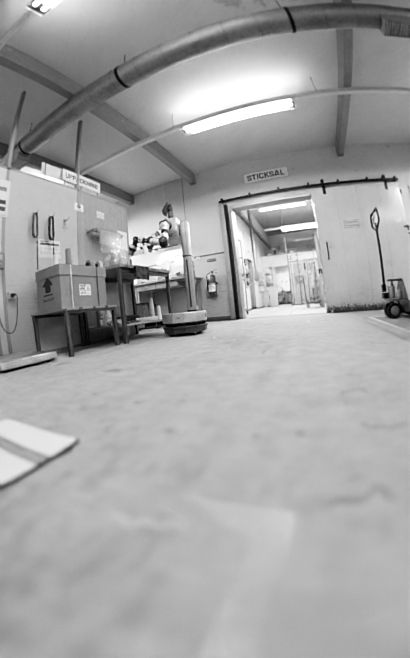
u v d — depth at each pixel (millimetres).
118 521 320
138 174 4837
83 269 2366
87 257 3109
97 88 1852
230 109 2616
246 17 1137
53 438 588
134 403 871
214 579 211
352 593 146
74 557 238
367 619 105
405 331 1581
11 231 2123
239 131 3606
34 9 703
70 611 151
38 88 1943
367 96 2294
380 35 1128
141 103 2731
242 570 219
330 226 4085
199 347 2010
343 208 3934
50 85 1804
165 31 1539
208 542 274
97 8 1068
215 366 1322
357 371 910
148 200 5663
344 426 527
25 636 97
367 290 3945
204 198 5101
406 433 420
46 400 937
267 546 251
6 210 2037
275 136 3728
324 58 1791
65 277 2172
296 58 1888
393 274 3701
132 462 497
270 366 1192
